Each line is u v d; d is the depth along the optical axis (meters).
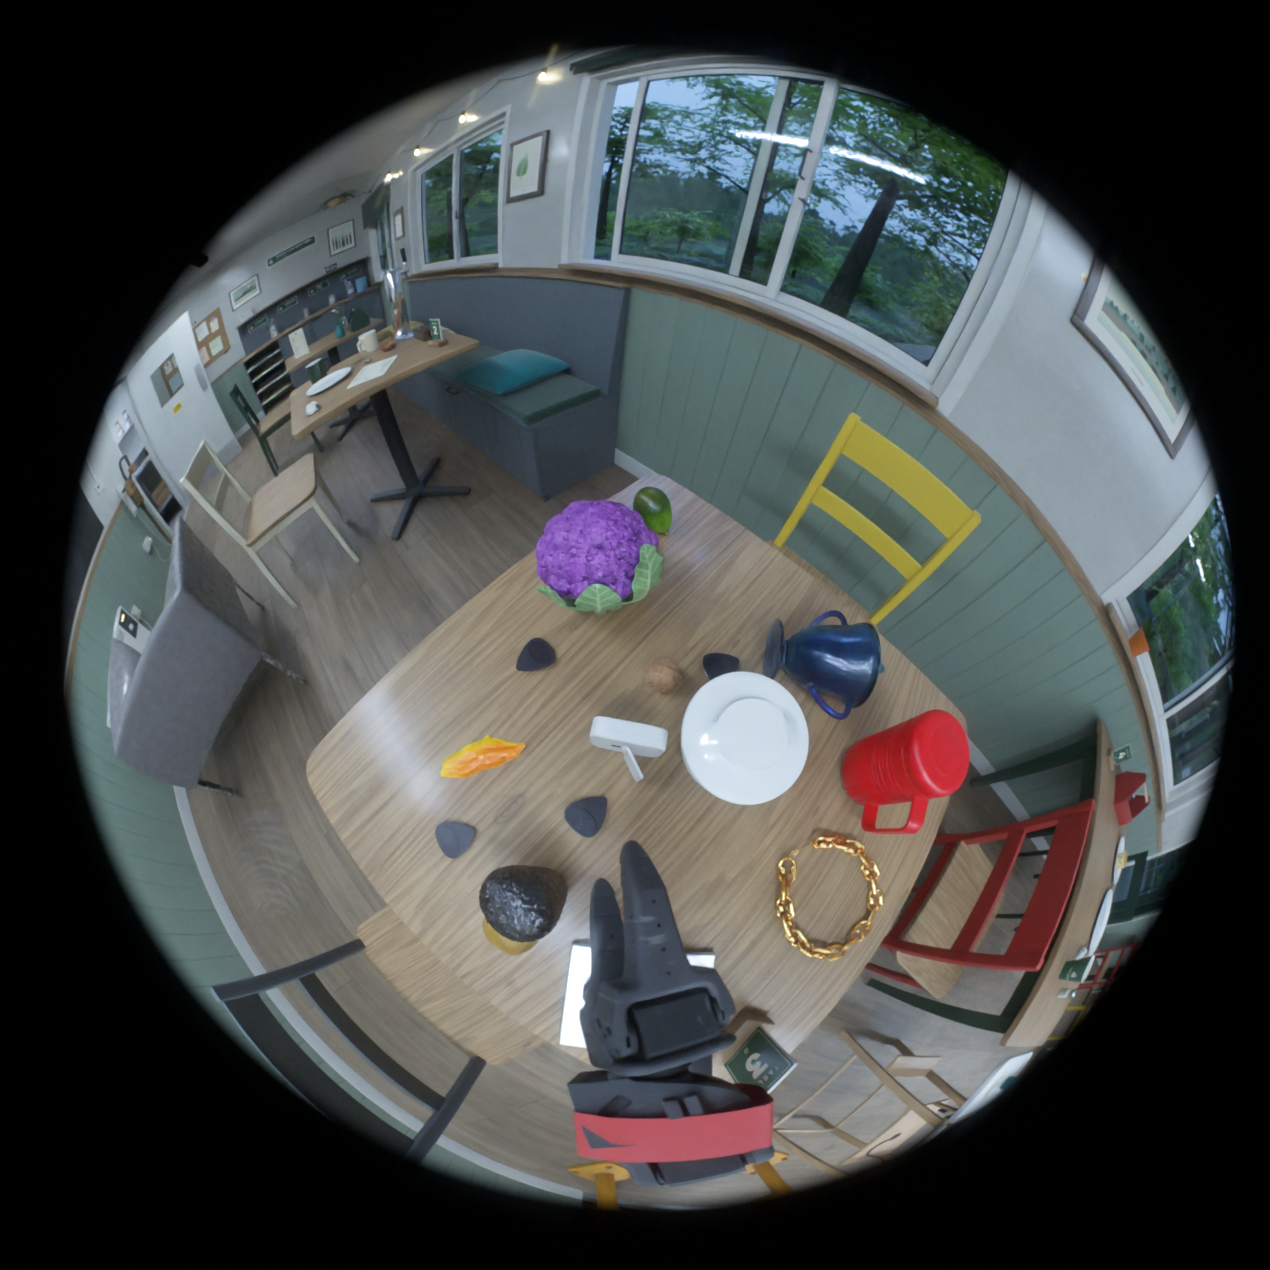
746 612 0.457
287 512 0.816
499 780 0.326
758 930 0.277
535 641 0.396
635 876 0.115
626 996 0.074
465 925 0.246
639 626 0.429
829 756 0.378
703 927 0.277
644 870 0.119
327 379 0.756
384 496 1.406
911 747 0.254
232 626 0.580
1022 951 0.159
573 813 0.317
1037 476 0.477
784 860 0.311
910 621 1.089
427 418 1.814
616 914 0.138
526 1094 0.381
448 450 1.654
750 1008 0.225
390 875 0.253
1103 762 0.402
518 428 1.209
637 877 0.114
